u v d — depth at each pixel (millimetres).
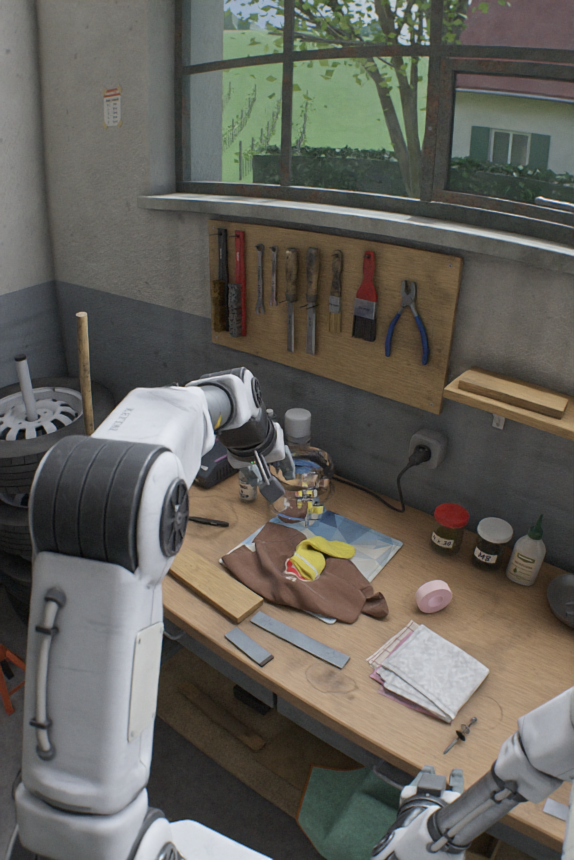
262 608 1042
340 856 1239
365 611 1030
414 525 1275
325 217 1139
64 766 282
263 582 1078
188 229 1447
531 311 982
